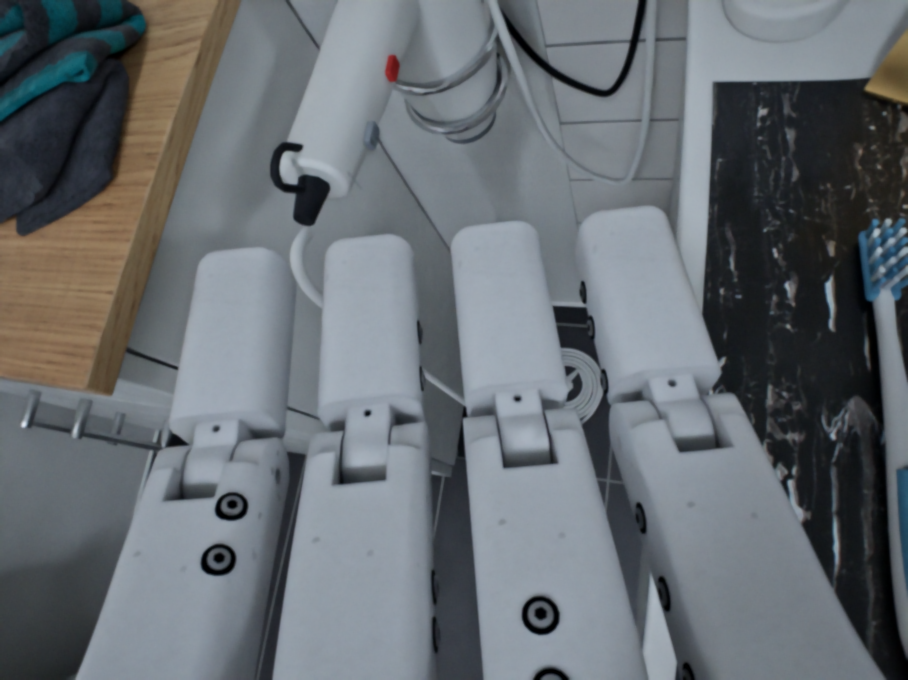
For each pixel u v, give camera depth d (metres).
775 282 0.229
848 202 0.229
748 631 0.052
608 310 0.081
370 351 0.079
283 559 1.169
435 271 0.858
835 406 0.210
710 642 0.052
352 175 0.276
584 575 0.057
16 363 0.351
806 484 0.205
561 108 0.555
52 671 1.024
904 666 0.183
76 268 0.359
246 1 0.434
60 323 0.349
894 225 0.208
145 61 0.401
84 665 0.055
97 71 0.371
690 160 0.255
